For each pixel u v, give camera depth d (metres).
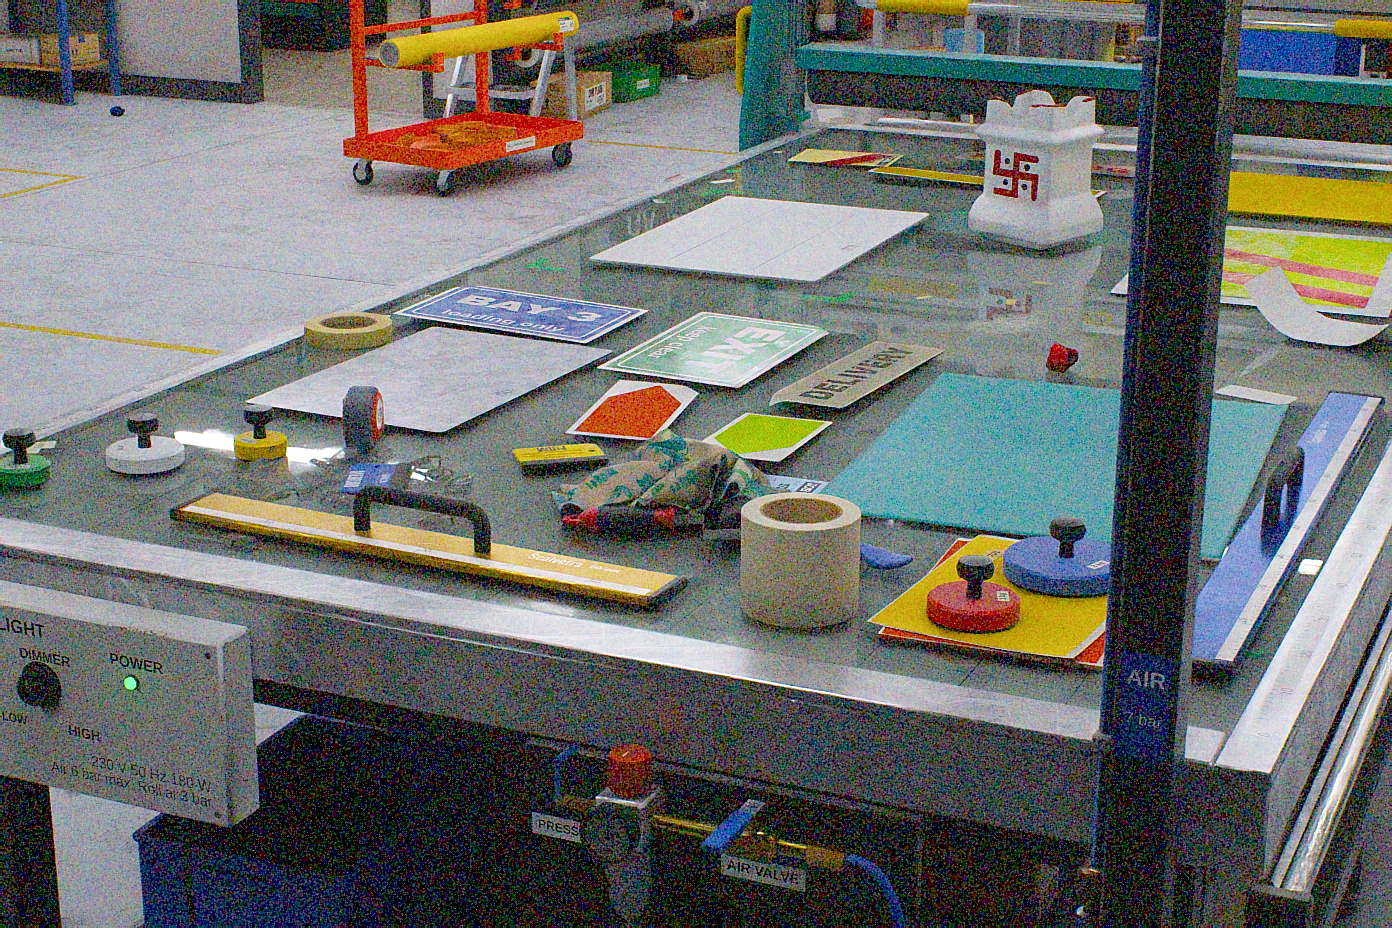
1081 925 1.857
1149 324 1.680
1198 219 1.644
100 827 3.752
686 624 2.228
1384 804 3.863
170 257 7.909
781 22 5.032
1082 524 2.291
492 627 2.190
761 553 2.186
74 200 8.882
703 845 1.980
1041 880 2.950
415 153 8.960
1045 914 2.992
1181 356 1.677
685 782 2.114
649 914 2.996
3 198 8.912
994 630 2.167
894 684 2.063
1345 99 4.482
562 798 2.141
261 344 3.214
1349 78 4.531
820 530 2.165
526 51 10.874
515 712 2.192
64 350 6.692
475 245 8.130
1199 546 1.755
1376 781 2.256
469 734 2.348
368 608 2.236
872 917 2.992
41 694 2.342
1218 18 1.599
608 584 2.262
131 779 2.350
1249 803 1.903
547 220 8.565
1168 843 1.799
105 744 2.352
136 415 2.655
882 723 2.027
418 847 2.794
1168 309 1.671
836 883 2.076
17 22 11.688
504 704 2.194
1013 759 1.983
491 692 2.197
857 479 2.635
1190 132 1.629
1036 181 3.829
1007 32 10.847
